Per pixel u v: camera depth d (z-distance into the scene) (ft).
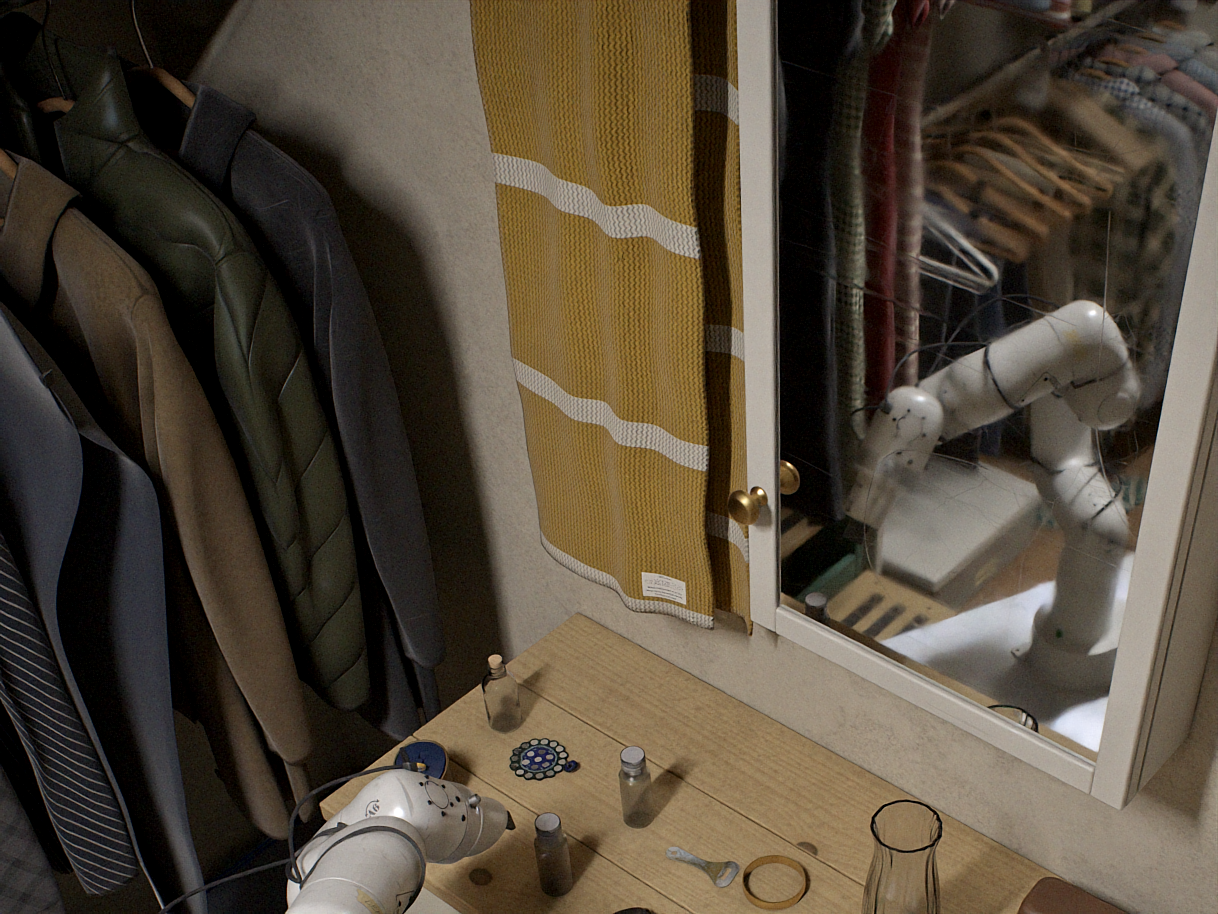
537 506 6.119
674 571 5.733
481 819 5.019
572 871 5.803
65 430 4.832
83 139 5.109
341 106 5.922
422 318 6.347
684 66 4.394
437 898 6.030
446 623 7.611
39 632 5.064
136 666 5.525
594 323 5.214
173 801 5.856
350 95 5.852
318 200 5.234
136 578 5.325
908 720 5.828
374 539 6.051
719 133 4.700
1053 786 5.529
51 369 4.515
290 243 5.337
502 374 6.218
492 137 5.048
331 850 4.444
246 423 5.358
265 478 5.488
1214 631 4.702
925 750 5.862
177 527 5.342
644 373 5.217
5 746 5.436
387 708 6.751
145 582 5.327
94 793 5.537
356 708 6.485
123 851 5.768
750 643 6.174
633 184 4.782
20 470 4.958
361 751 9.071
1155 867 5.431
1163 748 4.823
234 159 5.293
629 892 5.732
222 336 5.194
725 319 5.082
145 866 6.414
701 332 4.954
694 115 4.493
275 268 5.408
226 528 5.446
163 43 6.419
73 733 5.342
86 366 5.350
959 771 5.806
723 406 5.307
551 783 6.109
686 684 6.481
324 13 5.688
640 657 6.597
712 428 5.386
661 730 6.300
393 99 5.711
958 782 5.845
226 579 5.555
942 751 5.804
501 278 5.891
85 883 5.759
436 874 5.802
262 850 8.788
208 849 8.666
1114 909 5.429
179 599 5.712
